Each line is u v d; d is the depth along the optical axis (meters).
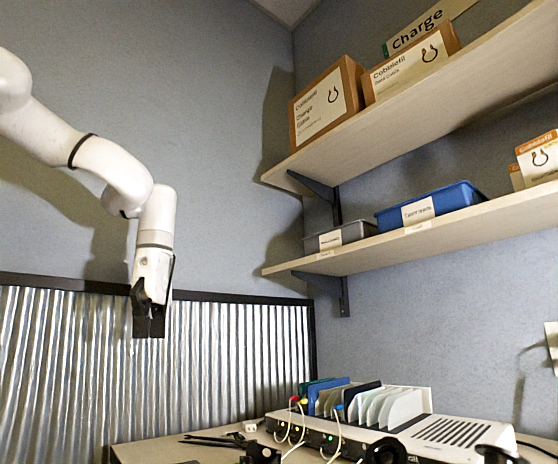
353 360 0.993
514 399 0.619
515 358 0.633
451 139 0.837
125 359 0.723
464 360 0.721
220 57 1.207
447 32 0.634
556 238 0.608
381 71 0.764
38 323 0.614
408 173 0.940
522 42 0.532
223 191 1.065
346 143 0.881
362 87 0.807
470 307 0.734
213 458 0.562
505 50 0.549
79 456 0.604
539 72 0.600
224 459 0.558
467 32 0.828
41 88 0.738
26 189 0.672
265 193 1.192
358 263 0.869
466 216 0.528
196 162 1.019
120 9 0.946
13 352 0.573
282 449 0.610
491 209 0.494
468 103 0.699
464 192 0.553
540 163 0.486
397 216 0.670
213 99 1.130
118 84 0.888
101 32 0.884
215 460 0.552
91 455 0.617
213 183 1.046
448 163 0.837
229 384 0.891
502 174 0.715
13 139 0.452
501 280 0.685
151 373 0.753
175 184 0.950
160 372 0.772
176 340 0.818
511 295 0.662
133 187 0.513
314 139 0.915
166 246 0.593
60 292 0.660
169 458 0.554
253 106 1.265
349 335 1.024
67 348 0.641
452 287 0.781
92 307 0.700
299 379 1.068
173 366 0.797
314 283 0.975
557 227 0.609
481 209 0.508
